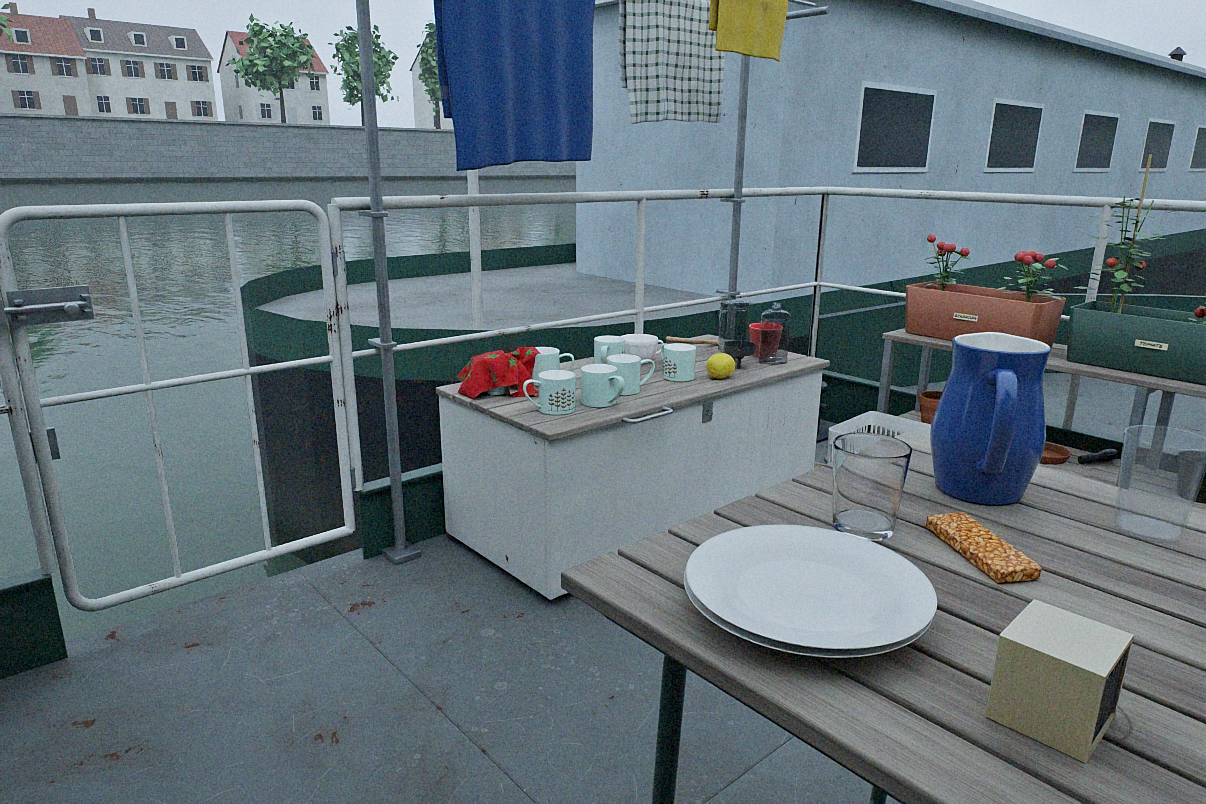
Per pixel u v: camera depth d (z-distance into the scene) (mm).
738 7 2254
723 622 612
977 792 474
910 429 2729
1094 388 4042
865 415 2795
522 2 2048
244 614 1963
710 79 2560
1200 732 527
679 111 2503
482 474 2119
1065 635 521
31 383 1623
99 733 1555
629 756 1512
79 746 1520
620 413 1996
